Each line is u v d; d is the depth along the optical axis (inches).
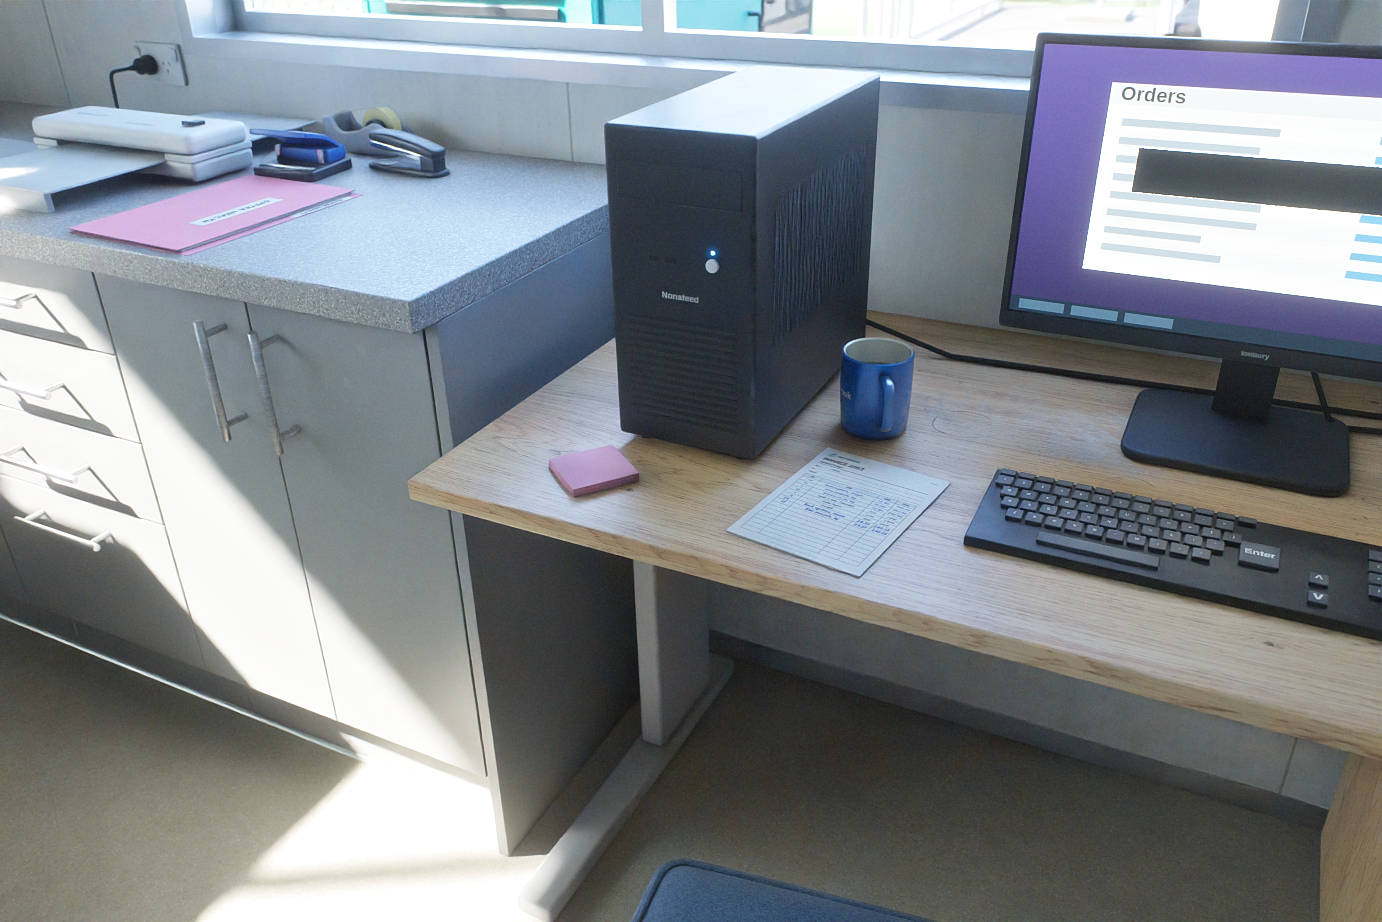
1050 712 72.23
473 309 52.63
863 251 56.13
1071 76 45.68
